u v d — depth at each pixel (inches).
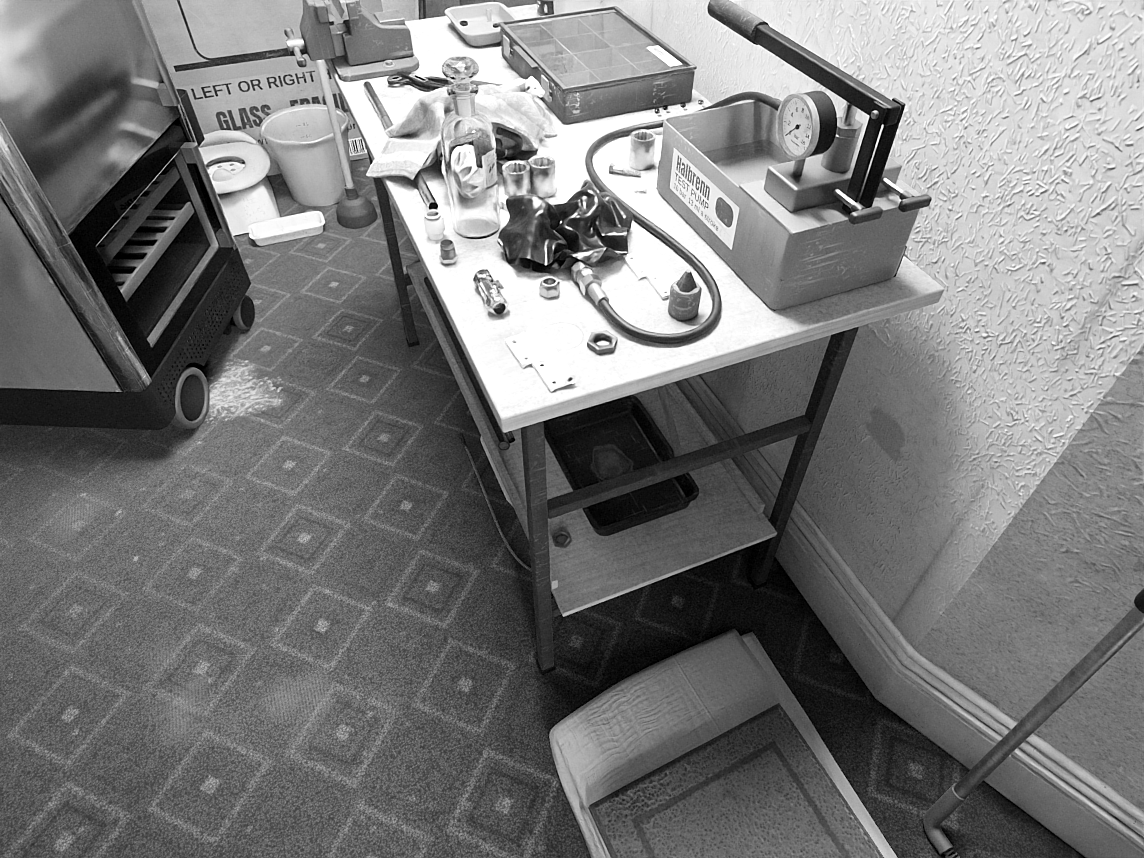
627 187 44.39
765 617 60.30
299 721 54.26
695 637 59.05
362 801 50.56
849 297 37.09
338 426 74.56
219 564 63.38
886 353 44.93
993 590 43.01
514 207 38.57
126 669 56.89
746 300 36.86
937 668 49.86
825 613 58.79
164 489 68.91
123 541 64.93
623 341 34.64
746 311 36.25
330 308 87.66
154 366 66.10
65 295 56.86
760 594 61.75
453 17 60.67
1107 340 31.81
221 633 59.00
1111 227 30.29
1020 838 49.27
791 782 50.11
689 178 39.83
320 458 71.64
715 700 54.47
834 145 33.34
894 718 54.71
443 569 63.20
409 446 72.78
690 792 49.70
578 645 58.51
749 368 60.67
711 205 38.52
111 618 59.83
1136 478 33.60
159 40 93.16
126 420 67.34
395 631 59.22
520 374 33.04
